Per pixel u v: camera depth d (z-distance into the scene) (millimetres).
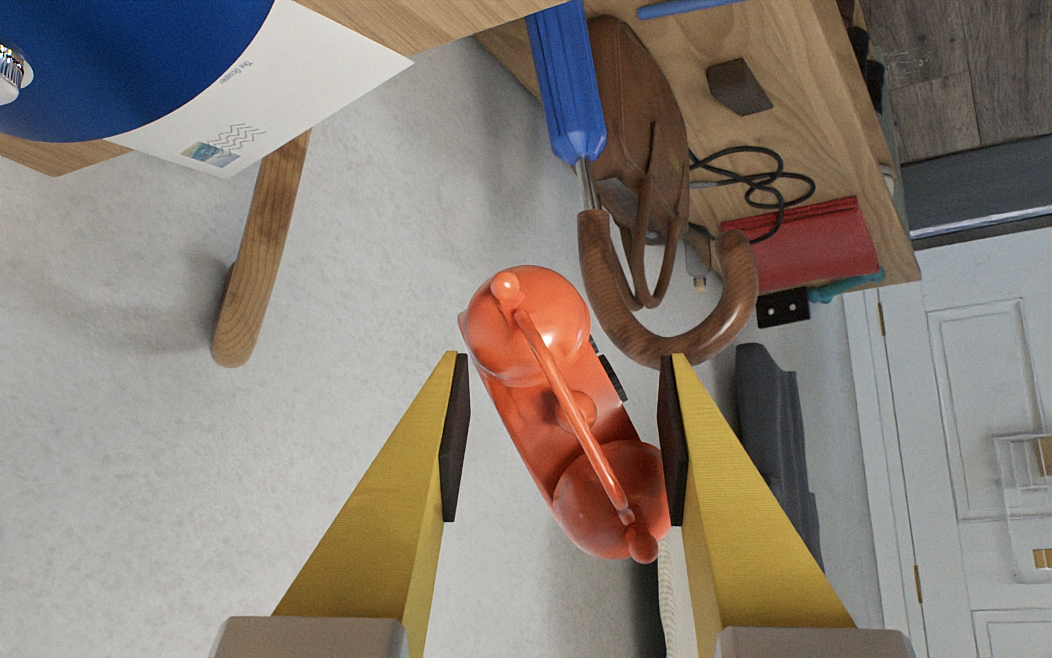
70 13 204
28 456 481
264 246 513
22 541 471
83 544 501
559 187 1146
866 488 2703
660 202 979
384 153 816
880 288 2821
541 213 1088
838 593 2284
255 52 402
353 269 750
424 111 888
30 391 487
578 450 186
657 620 1211
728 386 1689
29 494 478
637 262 917
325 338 706
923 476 2641
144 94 235
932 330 2735
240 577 595
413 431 159
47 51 211
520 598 906
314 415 681
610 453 179
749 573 129
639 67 917
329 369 704
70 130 241
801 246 1468
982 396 2626
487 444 895
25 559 471
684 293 1539
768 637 116
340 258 738
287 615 123
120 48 219
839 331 2846
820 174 1286
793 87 1065
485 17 385
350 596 126
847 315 2832
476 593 837
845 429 2753
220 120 456
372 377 750
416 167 859
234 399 614
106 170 552
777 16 935
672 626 980
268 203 516
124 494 528
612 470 160
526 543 933
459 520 831
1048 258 2624
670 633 979
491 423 908
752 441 1574
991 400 2612
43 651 472
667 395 170
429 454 153
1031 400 2571
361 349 743
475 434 879
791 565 131
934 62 1896
